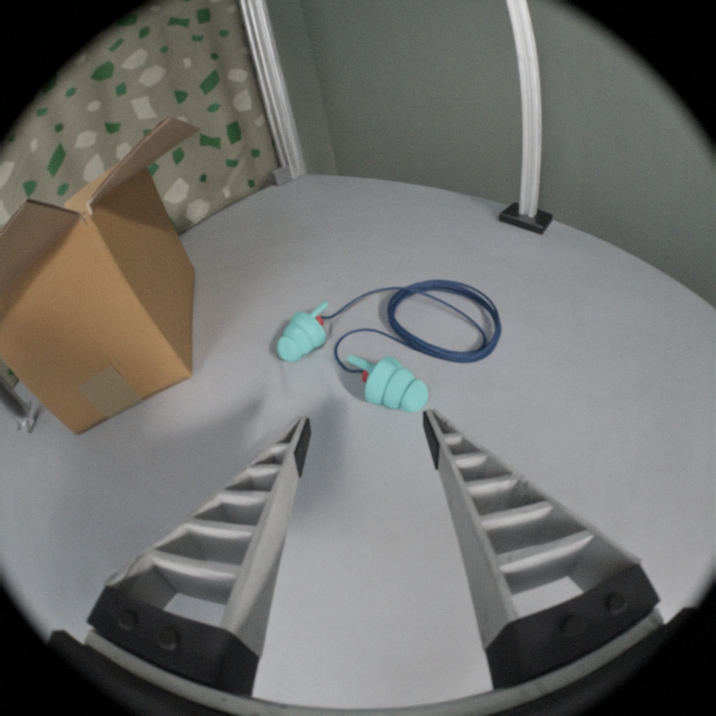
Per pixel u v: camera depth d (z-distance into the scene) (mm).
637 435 142
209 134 451
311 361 230
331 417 196
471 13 274
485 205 378
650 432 139
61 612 91
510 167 535
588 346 196
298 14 444
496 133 495
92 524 155
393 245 325
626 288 232
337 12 412
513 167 529
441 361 211
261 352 246
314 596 125
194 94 371
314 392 211
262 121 509
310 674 94
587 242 294
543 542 59
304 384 217
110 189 154
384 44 456
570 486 137
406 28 387
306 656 102
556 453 152
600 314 215
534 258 279
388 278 284
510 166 533
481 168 587
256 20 293
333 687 88
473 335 222
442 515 145
